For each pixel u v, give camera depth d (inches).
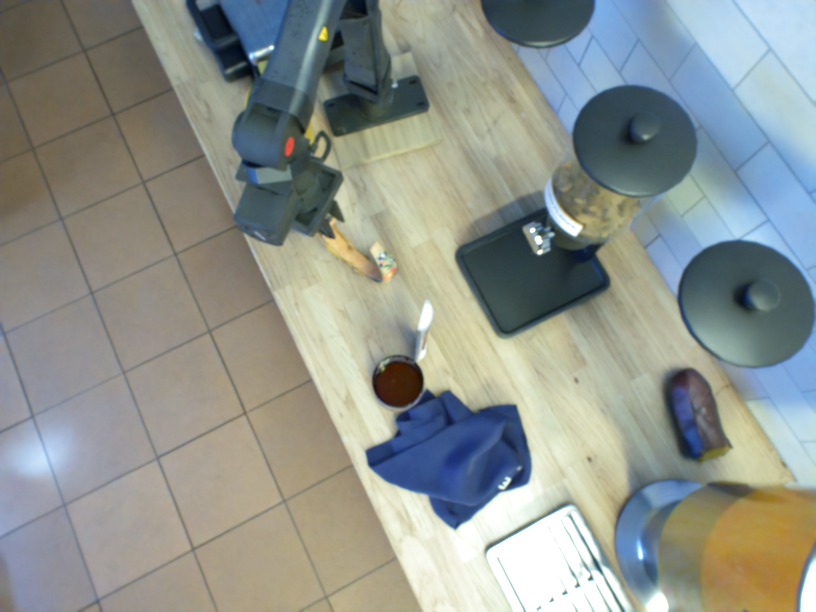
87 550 69.92
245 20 40.22
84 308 77.19
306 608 68.20
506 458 36.21
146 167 82.13
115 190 81.30
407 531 36.51
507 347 39.31
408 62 44.06
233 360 75.37
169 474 71.97
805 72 23.88
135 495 71.40
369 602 68.31
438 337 39.51
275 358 75.40
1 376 75.07
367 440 37.88
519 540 35.46
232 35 40.40
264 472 71.95
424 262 40.82
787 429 35.73
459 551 36.21
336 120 42.46
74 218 80.31
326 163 42.73
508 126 43.37
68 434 73.23
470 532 36.48
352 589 68.66
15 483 71.85
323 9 25.20
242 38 40.04
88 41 87.18
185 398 74.22
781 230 28.84
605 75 36.06
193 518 70.70
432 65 44.68
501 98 43.95
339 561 69.41
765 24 24.53
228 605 68.34
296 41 25.26
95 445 72.88
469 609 35.42
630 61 33.34
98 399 74.27
